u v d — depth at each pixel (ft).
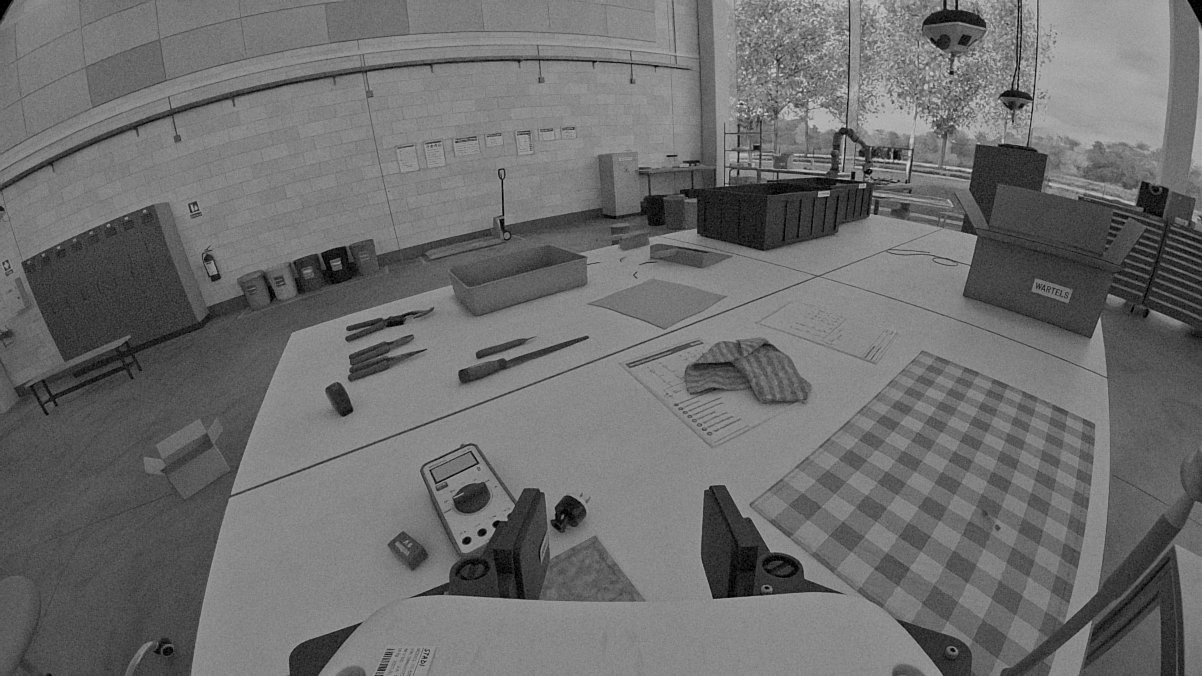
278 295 15.992
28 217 8.211
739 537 0.320
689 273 4.195
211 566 1.248
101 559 3.614
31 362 9.791
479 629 0.181
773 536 1.341
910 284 3.530
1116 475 3.530
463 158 19.567
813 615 0.177
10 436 6.589
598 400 2.241
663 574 1.264
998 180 9.227
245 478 1.762
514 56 18.302
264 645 0.991
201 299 14.589
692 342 2.760
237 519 1.501
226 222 14.378
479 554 1.247
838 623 0.168
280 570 1.277
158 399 8.367
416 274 16.765
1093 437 1.359
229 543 1.370
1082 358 1.997
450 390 2.461
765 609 0.187
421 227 19.798
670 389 2.270
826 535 1.300
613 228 17.280
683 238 5.752
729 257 4.663
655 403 2.168
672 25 22.452
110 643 2.560
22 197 7.724
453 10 16.012
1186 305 6.022
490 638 0.175
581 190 23.988
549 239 20.366
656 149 25.663
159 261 12.091
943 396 1.905
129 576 3.500
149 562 3.792
